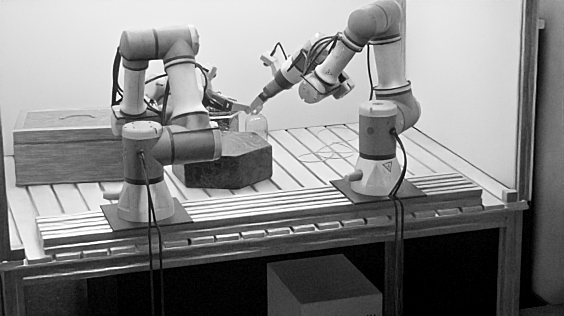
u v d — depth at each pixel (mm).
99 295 4469
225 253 2965
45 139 3289
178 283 4134
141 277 4090
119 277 4068
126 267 2895
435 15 3585
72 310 4712
